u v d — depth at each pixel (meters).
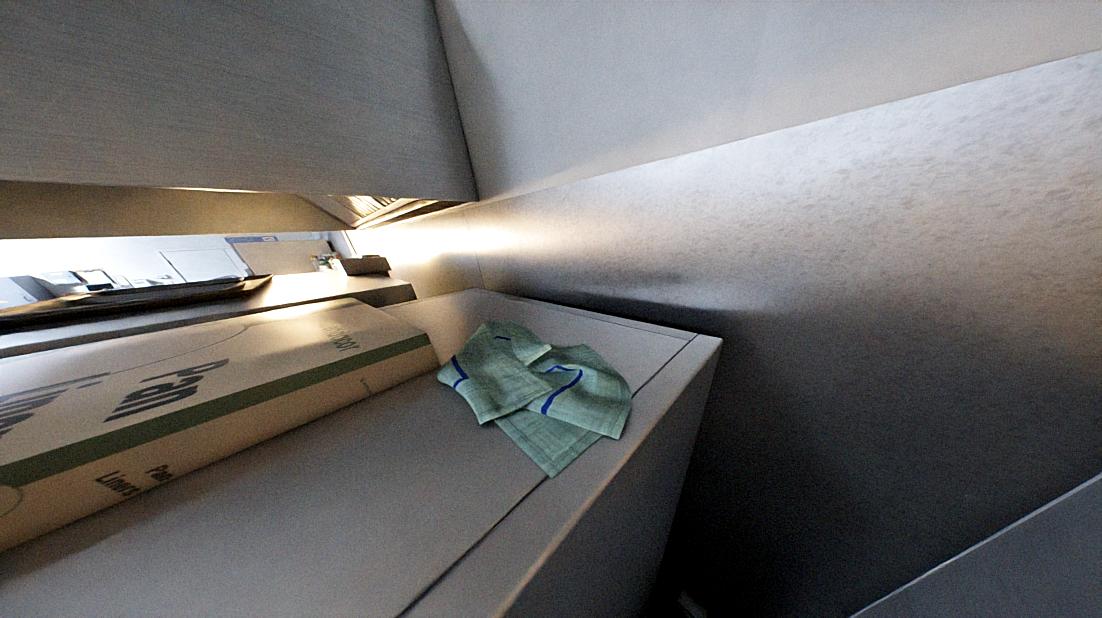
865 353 0.274
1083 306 0.184
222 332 0.305
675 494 0.420
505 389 0.220
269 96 0.377
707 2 0.247
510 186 0.550
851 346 0.280
